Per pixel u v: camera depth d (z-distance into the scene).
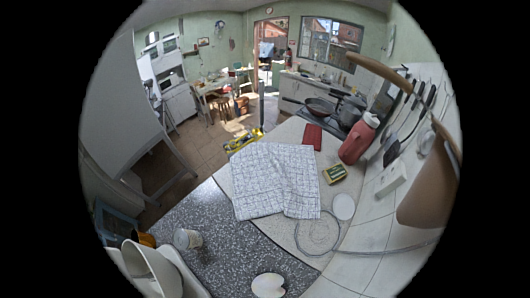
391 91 0.350
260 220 0.303
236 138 1.569
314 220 0.301
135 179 0.779
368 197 0.276
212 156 1.493
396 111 0.272
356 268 0.094
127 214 0.401
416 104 0.108
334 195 0.357
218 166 1.393
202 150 1.555
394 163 0.181
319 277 0.158
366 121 0.308
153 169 1.211
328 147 0.519
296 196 0.338
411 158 0.126
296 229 0.279
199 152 1.526
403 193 0.115
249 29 1.724
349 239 0.213
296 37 1.373
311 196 0.352
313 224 0.292
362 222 0.218
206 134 1.796
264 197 0.349
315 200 0.340
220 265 0.187
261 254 0.230
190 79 1.830
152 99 0.640
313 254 0.223
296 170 0.425
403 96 0.209
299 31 1.256
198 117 2.168
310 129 0.592
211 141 1.687
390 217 0.119
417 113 0.114
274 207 0.326
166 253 0.138
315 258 0.213
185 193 1.084
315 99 0.811
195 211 0.295
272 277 0.155
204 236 0.244
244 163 0.438
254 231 0.279
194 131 1.848
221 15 1.152
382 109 0.471
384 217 0.140
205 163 1.407
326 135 0.579
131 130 0.378
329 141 0.548
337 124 0.719
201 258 0.189
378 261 0.060
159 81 1.118
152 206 0.829
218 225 0.278
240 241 0.253
